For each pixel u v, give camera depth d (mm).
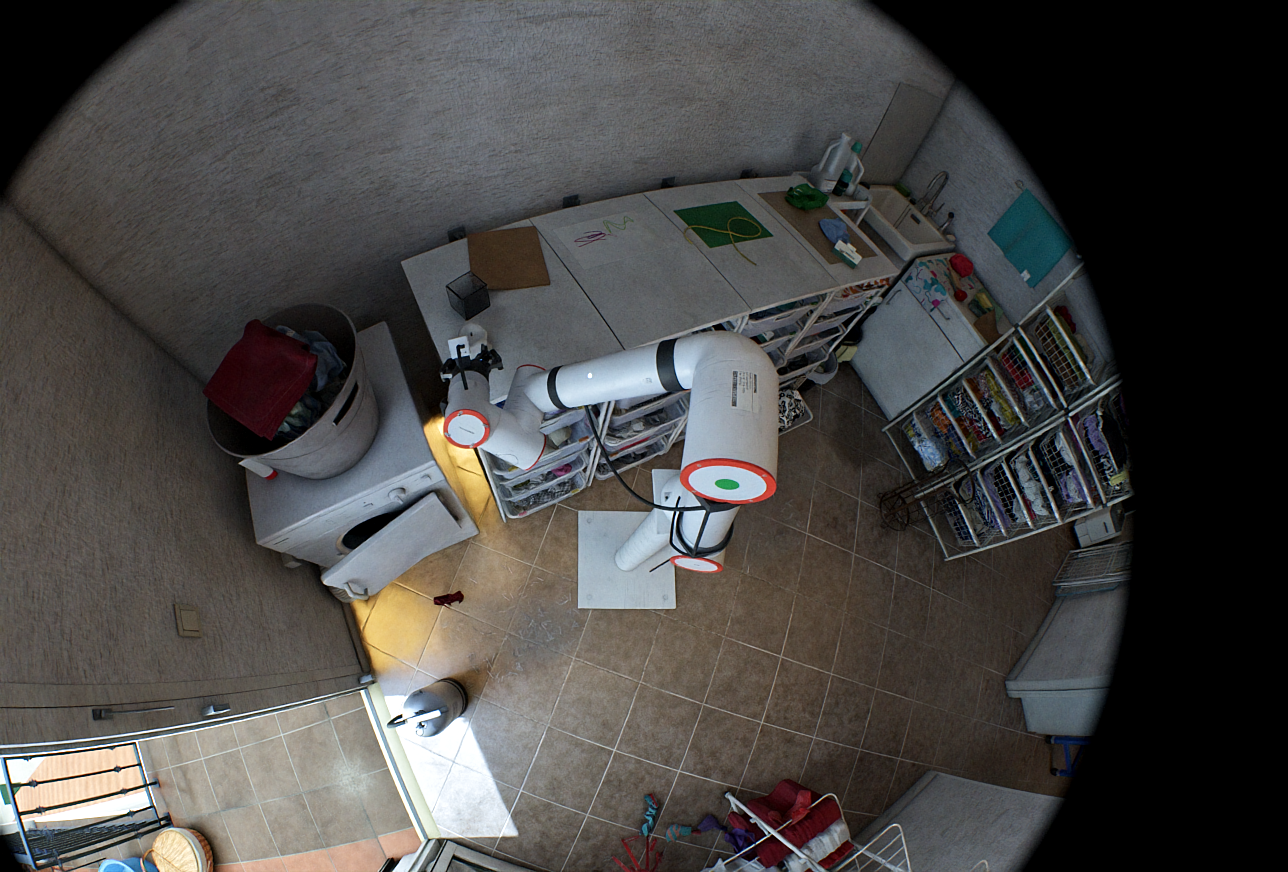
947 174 1075
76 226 544
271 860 1467
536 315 998
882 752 1463
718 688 1647
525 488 1691
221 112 555
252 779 1598
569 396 677
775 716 1585
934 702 1496
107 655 550
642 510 1905
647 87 875
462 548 1897
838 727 1534
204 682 790
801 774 1488
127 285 777
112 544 659
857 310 1257
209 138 594
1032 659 1362
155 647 687
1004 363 1085
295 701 1119
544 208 1228
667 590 1777
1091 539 1425
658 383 569
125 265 727
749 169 1271
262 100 583
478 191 1082
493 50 682
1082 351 703
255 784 1590
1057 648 1213
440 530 1483
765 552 1810
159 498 864
